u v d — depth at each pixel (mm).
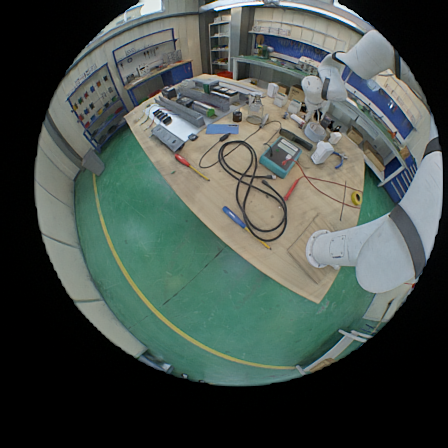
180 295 763
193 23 1131
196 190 391
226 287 851
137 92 1762
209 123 540
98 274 573
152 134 508
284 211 360
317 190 408
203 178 412
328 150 381
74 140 852
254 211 368
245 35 1447
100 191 1154
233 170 422
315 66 1176
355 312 448
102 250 782
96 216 972
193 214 1150
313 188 411
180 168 427
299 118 580
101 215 998
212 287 842
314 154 449
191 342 439
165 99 617
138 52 984
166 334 436
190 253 978
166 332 457
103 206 1062
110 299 440
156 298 692
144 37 742
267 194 386
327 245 236
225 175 420
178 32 1177
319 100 321
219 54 2327
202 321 638
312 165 458
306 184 417
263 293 825
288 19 740
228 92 566
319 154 420
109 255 786
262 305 761
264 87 2145
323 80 248
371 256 69
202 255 980
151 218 1092
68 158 814
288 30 921
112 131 1594
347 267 866
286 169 390
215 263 954
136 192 1209
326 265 269
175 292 771
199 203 372
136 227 1024
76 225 771
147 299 657
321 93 265
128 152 1495
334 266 248
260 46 1419
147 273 814
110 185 1217
